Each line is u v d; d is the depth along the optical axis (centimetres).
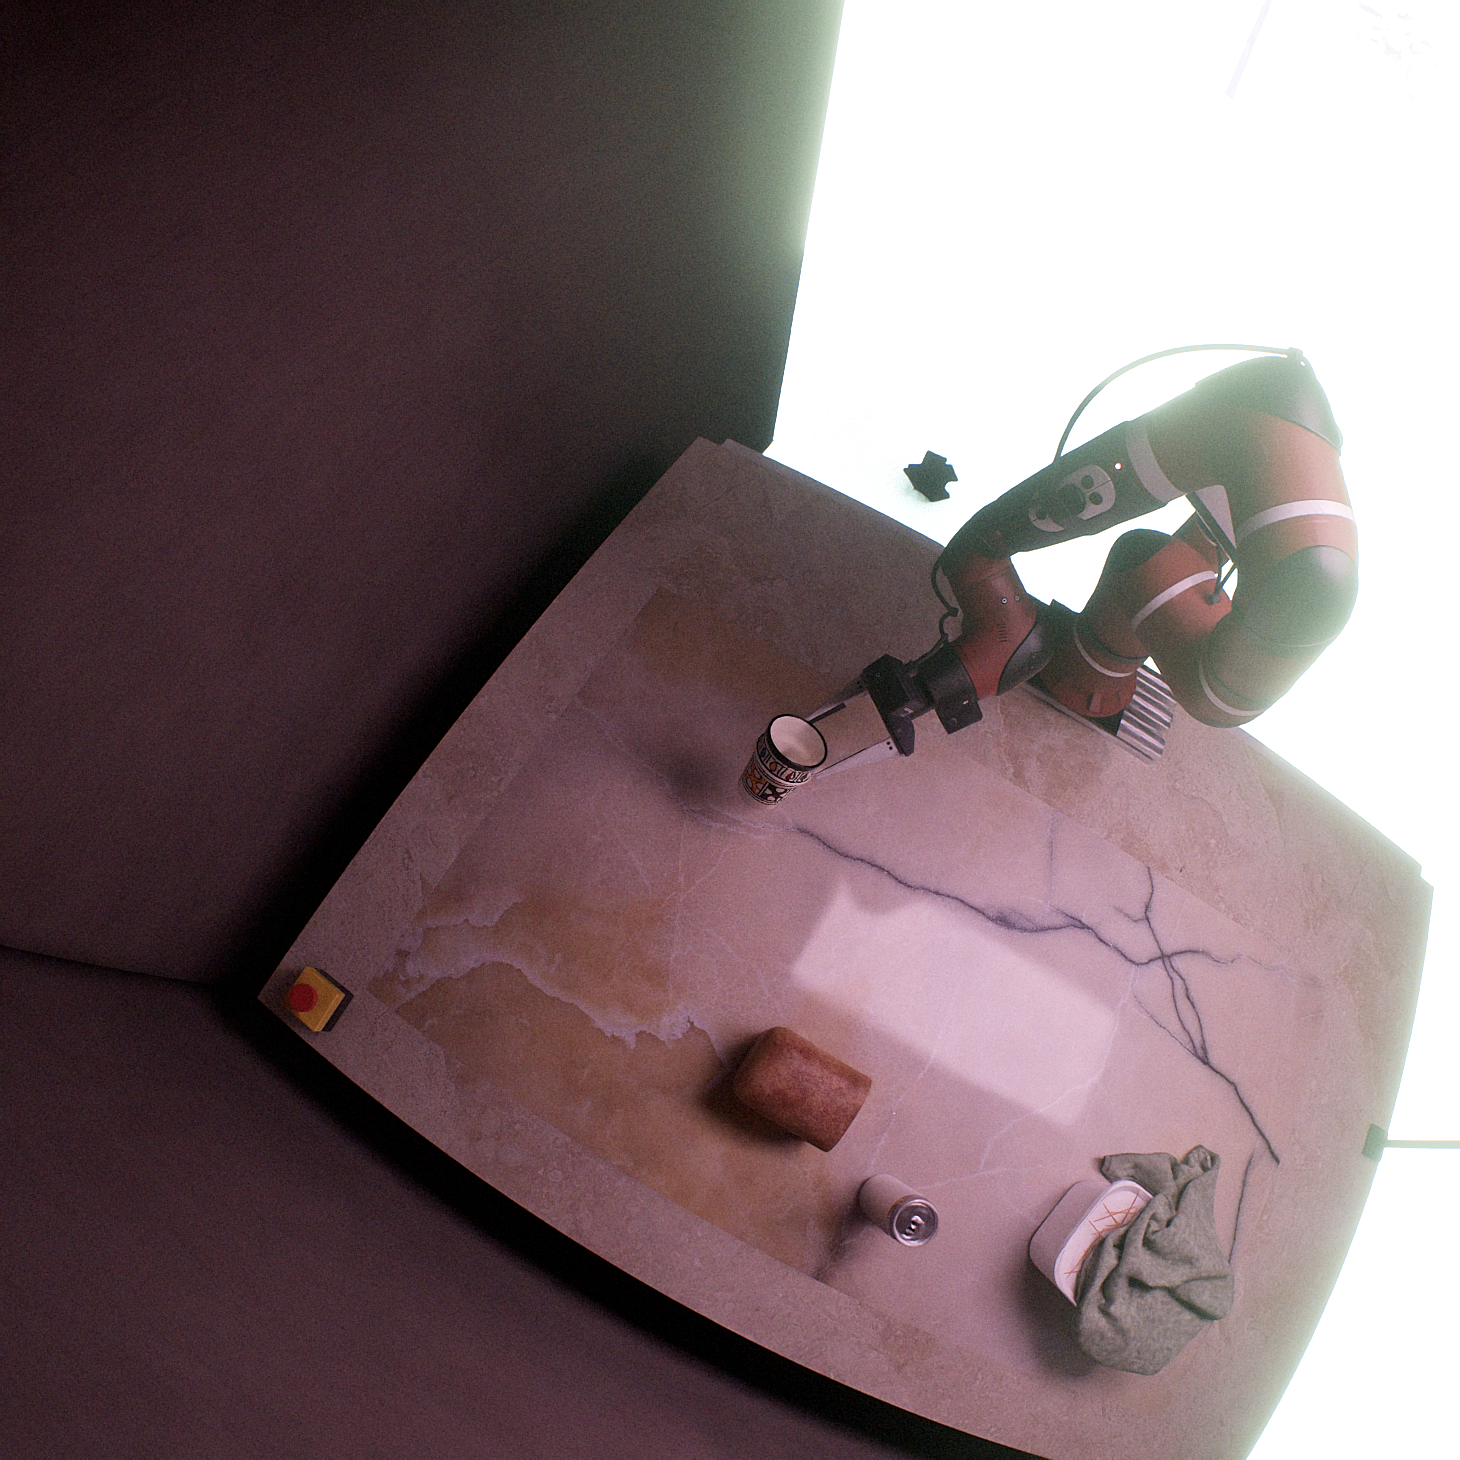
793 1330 80.5
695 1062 94.0
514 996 96.1
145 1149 59.3
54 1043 62.0
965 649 83.0
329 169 58.6
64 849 73.4
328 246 65.5
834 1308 81.8
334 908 99.3
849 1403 101.5
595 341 125.1
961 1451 94.8
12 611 54.2
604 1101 91.4
